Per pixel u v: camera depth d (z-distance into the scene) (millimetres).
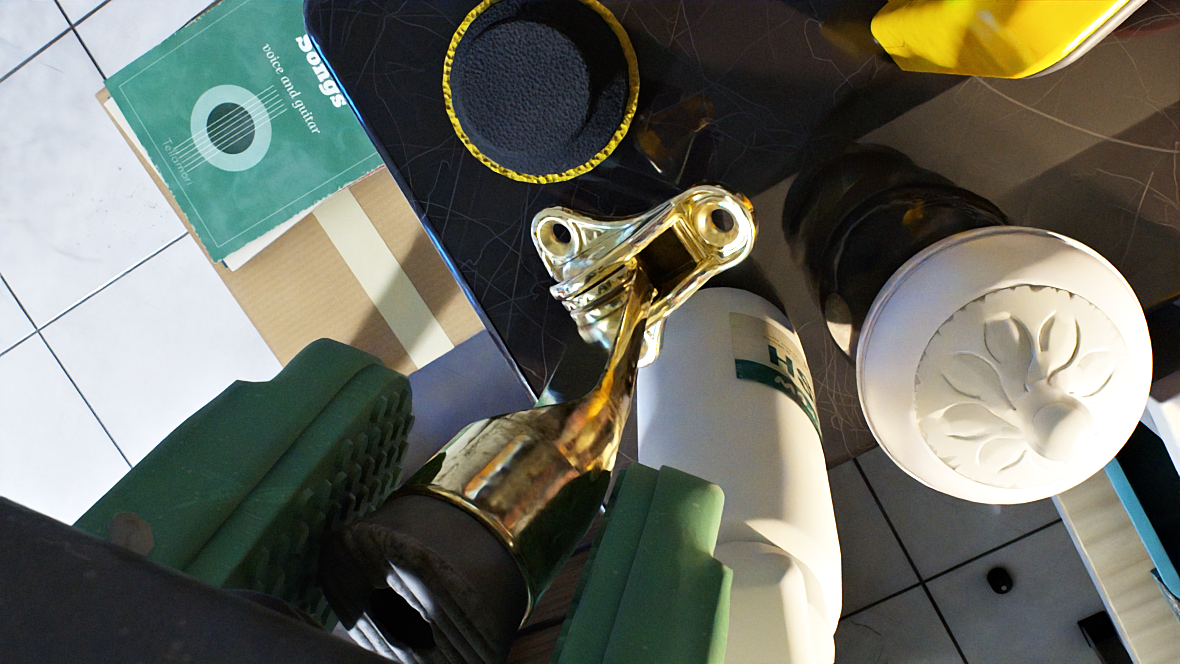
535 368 392
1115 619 959
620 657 83
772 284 374
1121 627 944
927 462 251
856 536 1397
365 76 369
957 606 1409
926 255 251
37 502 1523
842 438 386
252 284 1105
